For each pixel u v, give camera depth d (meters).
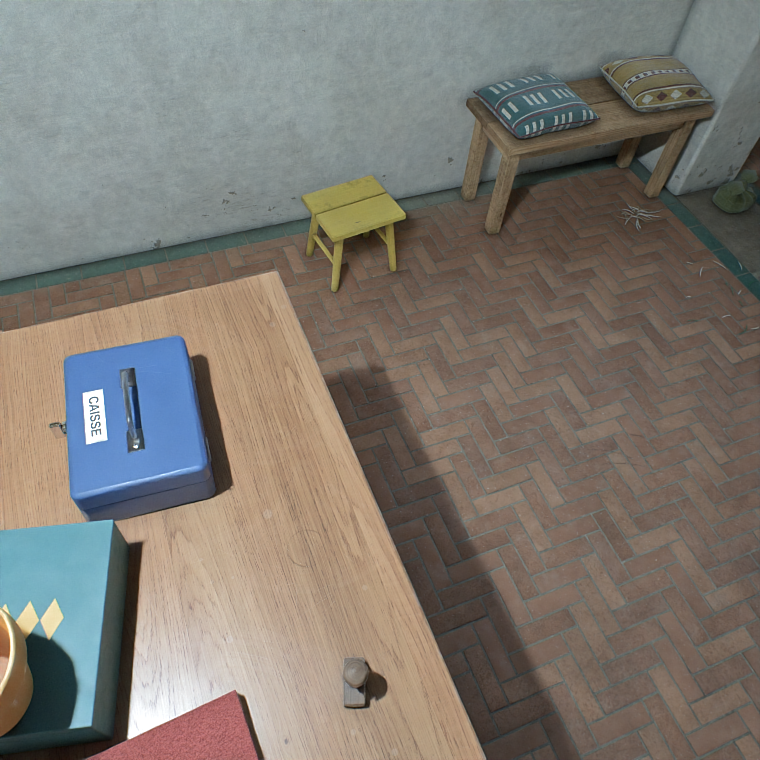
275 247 2.624
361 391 2.227
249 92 2.223
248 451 1.012
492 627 1.783
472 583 1.852
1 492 0.947
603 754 1.616
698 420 2.239
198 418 0.940
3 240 2.307
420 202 2.847
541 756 1.605
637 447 2.159
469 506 1.995
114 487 0.866
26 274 2.449
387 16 2.197
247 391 1.079
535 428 2.181
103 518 0.912
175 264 2.534
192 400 0.955
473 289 2.550
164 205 2.440
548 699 1.683
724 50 2.552
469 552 1.907
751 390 2.332
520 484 2.051
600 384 2.308
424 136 2.640
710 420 2.242
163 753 0.743
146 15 1.924
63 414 1.032
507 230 2.772
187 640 0.842
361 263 2.600
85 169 2.218
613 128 2.485
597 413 2.232
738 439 2.202
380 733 0.792
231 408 1.057
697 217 2.903
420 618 0.876
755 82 2.595
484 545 1.923
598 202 2.922
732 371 2.379
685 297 2.595
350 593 0.890
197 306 1.183
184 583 0.885
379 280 2.548
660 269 2.685
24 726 0.695
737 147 2.875
